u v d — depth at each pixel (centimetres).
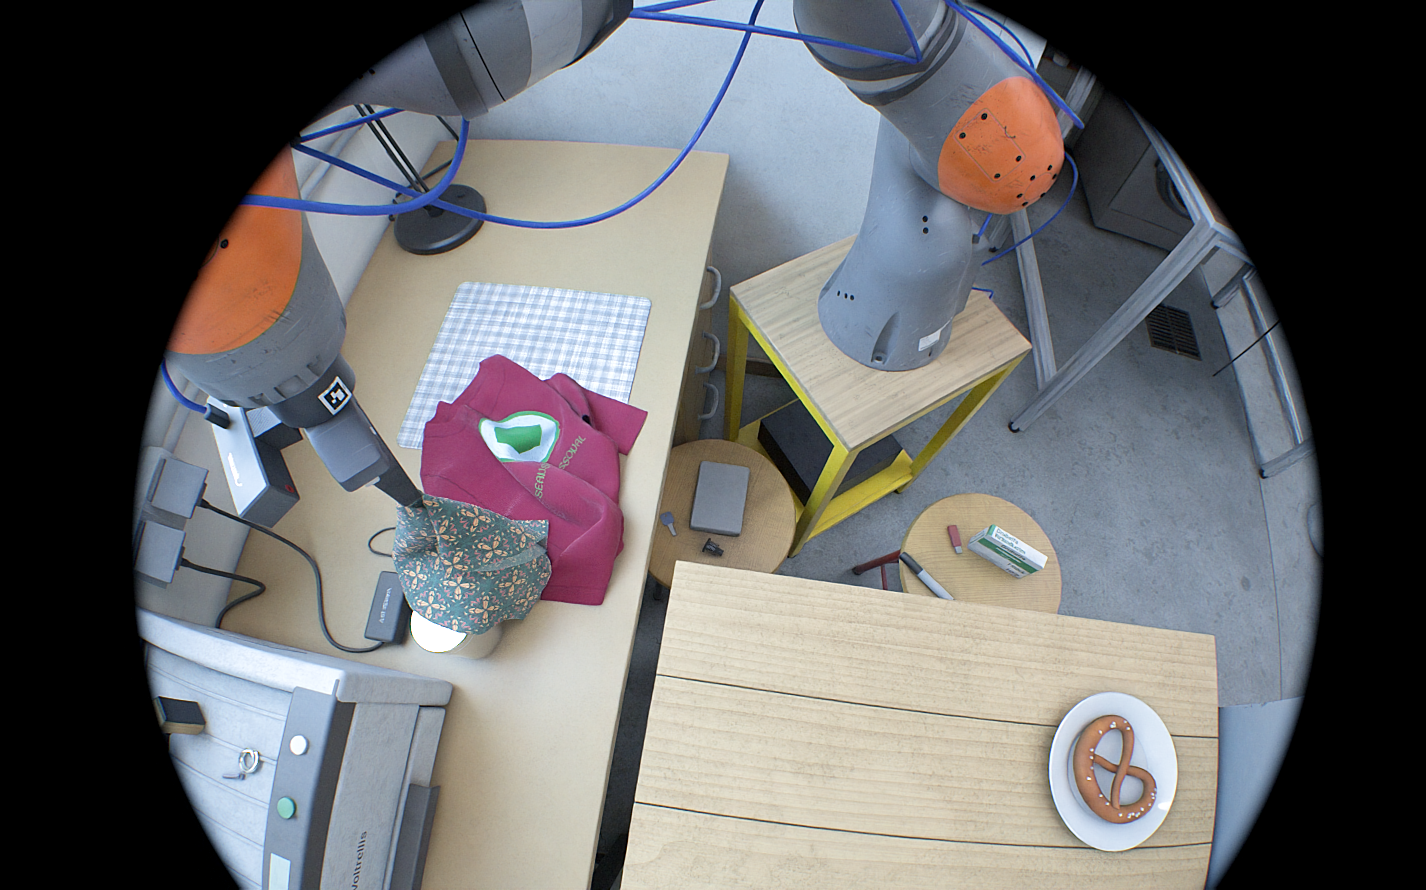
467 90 22.1
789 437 129.8
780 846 58.5
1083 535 151.5
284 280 21.9
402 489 42.2
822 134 89.5
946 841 59.0
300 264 22.6
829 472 92.8
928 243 67.2
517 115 91.3
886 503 152.4
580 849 57.7
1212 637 67.0
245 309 20.7
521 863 56.9
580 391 72.0
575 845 57.8
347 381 31.2
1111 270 185.2
